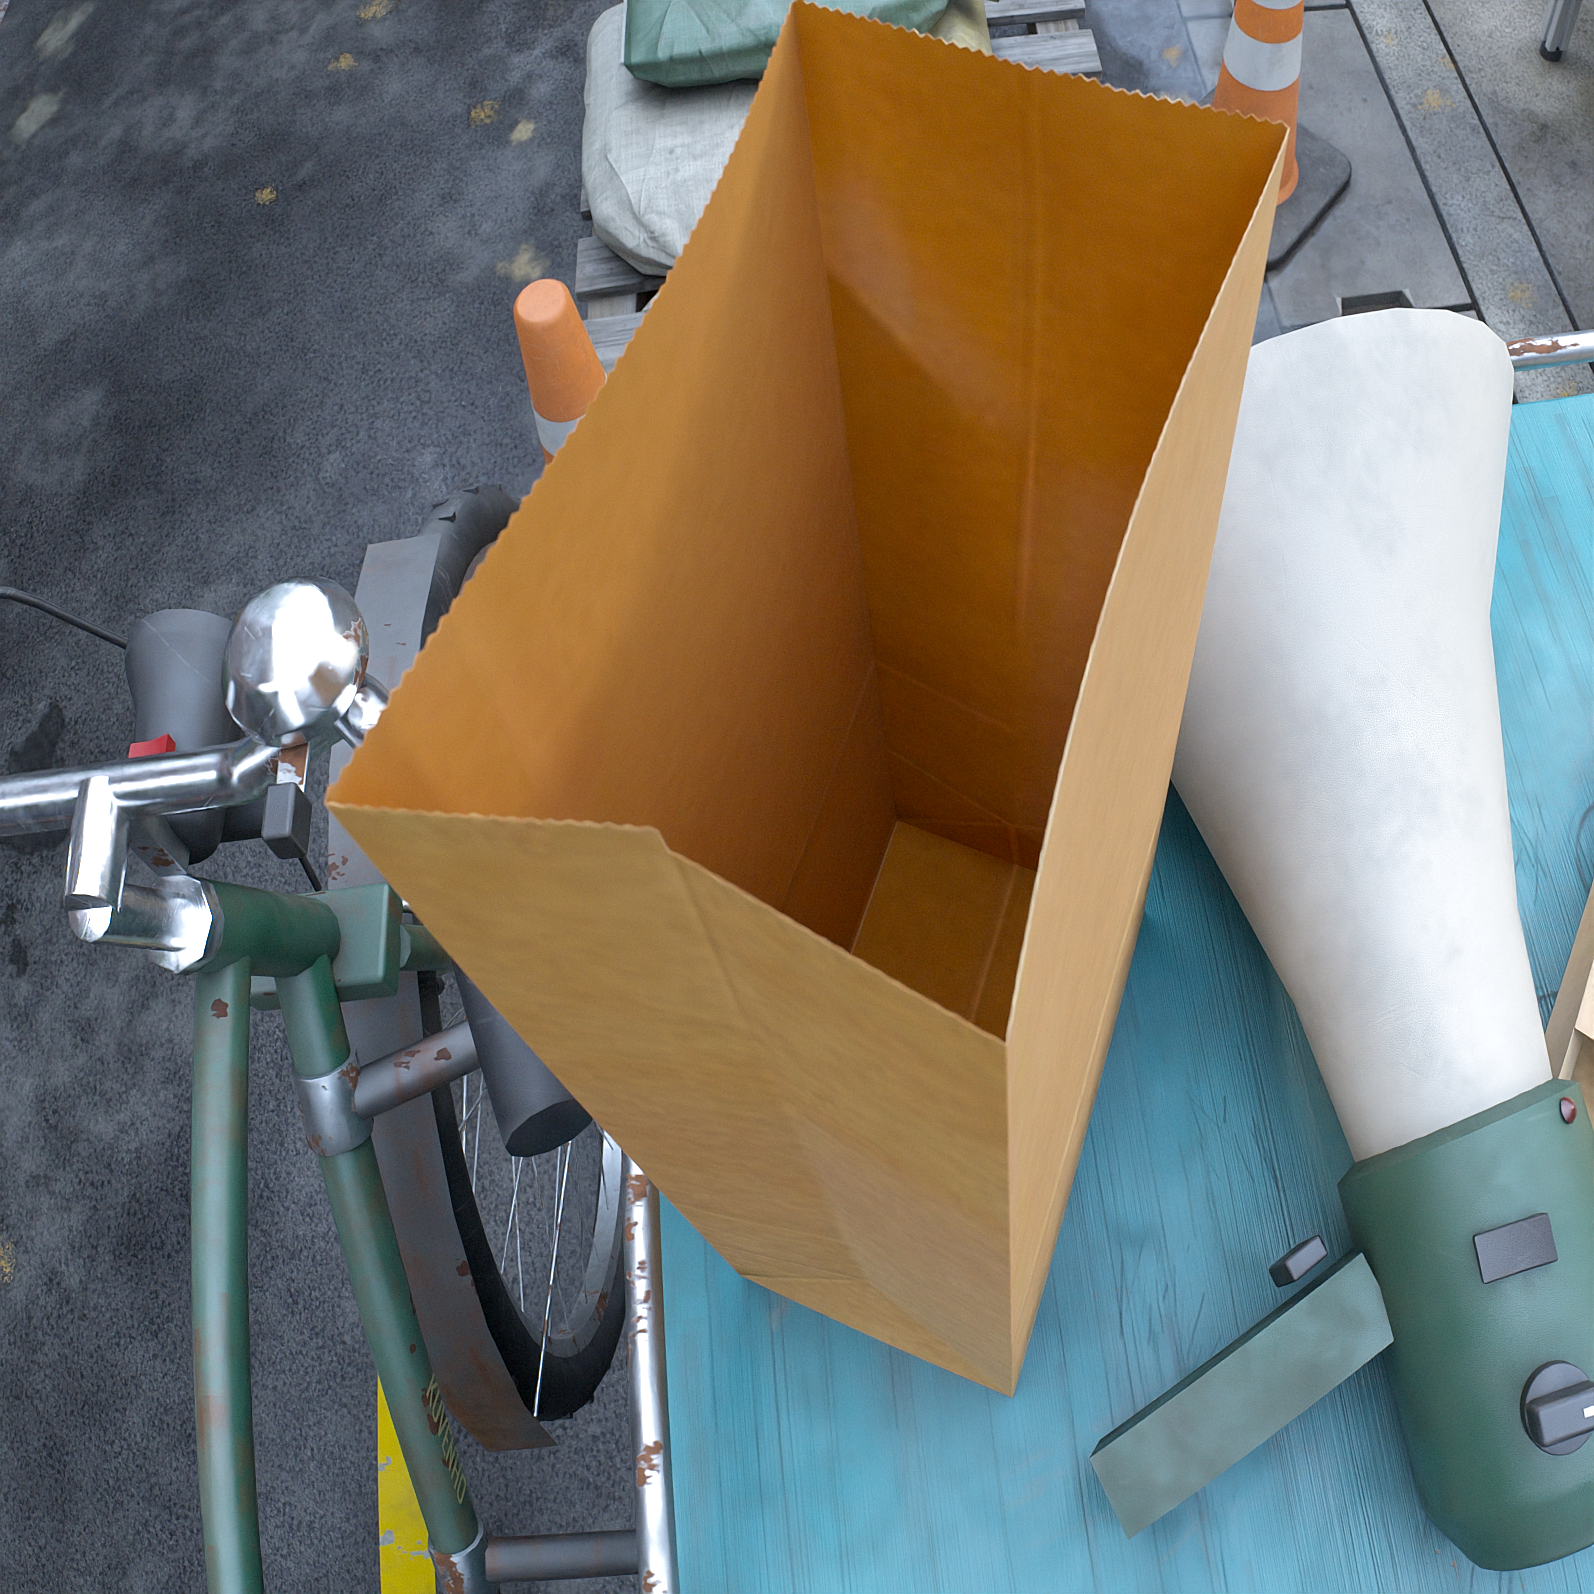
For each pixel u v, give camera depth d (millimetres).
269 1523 1127
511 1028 388
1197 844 517
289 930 624
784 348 290
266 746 480
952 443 342
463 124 2112
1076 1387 420
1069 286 294
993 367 319
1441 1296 363
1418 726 402
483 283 1935
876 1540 395
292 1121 1334
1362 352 400
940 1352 413
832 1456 408
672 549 253
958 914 501
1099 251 282
